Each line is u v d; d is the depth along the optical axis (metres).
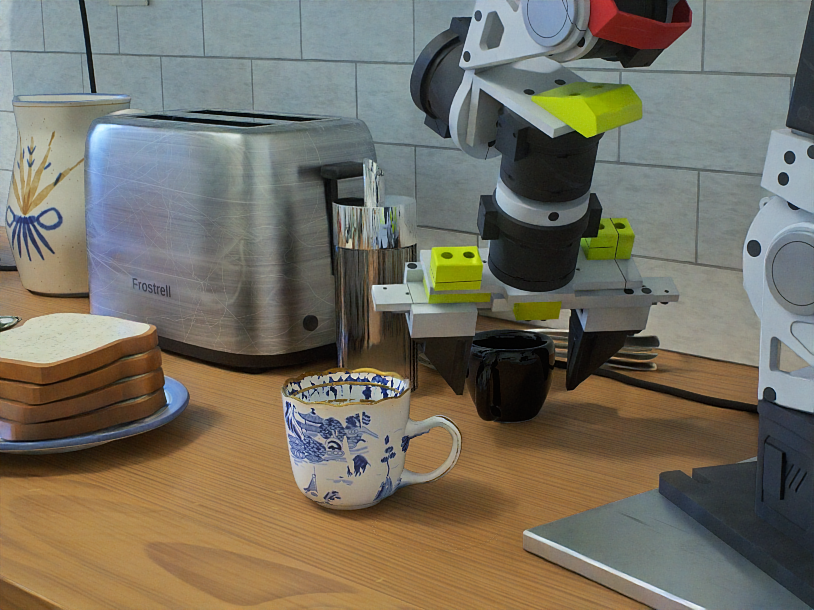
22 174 1.369
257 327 1.083
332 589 0.697
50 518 0.798
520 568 0.720
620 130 1.141
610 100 0.785
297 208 1.078
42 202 1.355
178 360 1.141
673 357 1.129
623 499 0.783
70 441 0.870
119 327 0.978
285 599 0.687
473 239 1.270
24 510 0.811
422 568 0.721
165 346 1.152
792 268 0.672
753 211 1.071
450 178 1.276
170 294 1.133
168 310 1.140
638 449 0.904
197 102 1.504
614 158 1.150
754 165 1.064
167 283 1.134
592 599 0.682
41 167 1.357
